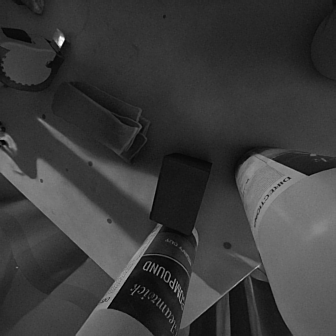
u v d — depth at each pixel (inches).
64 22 9.09
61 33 8.99
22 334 75.57
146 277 4.94
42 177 11.73
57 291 15.36
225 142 7.63
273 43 6.47
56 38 9.08
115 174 9.79
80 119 7.93
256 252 8.05
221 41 6.99
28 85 9.28
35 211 18.84
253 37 6.63
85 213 11.06
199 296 9.47
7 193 21.33
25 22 9.89
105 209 10.48
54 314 65.08
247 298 25.67
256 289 32.68
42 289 15.52
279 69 6.55
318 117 6.44
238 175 6.02
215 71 7.25
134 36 8.06
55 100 8.16
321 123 6.44
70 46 9.24
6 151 12.44
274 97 6.76
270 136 7.04
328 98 6.25
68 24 9.04
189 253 6.87
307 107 6.49
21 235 16.62
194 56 7.40
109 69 8.76
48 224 19.18
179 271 5.71
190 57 7.46
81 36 8.93
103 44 8.62
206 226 8.61
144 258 5.74
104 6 8.26
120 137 7.21
